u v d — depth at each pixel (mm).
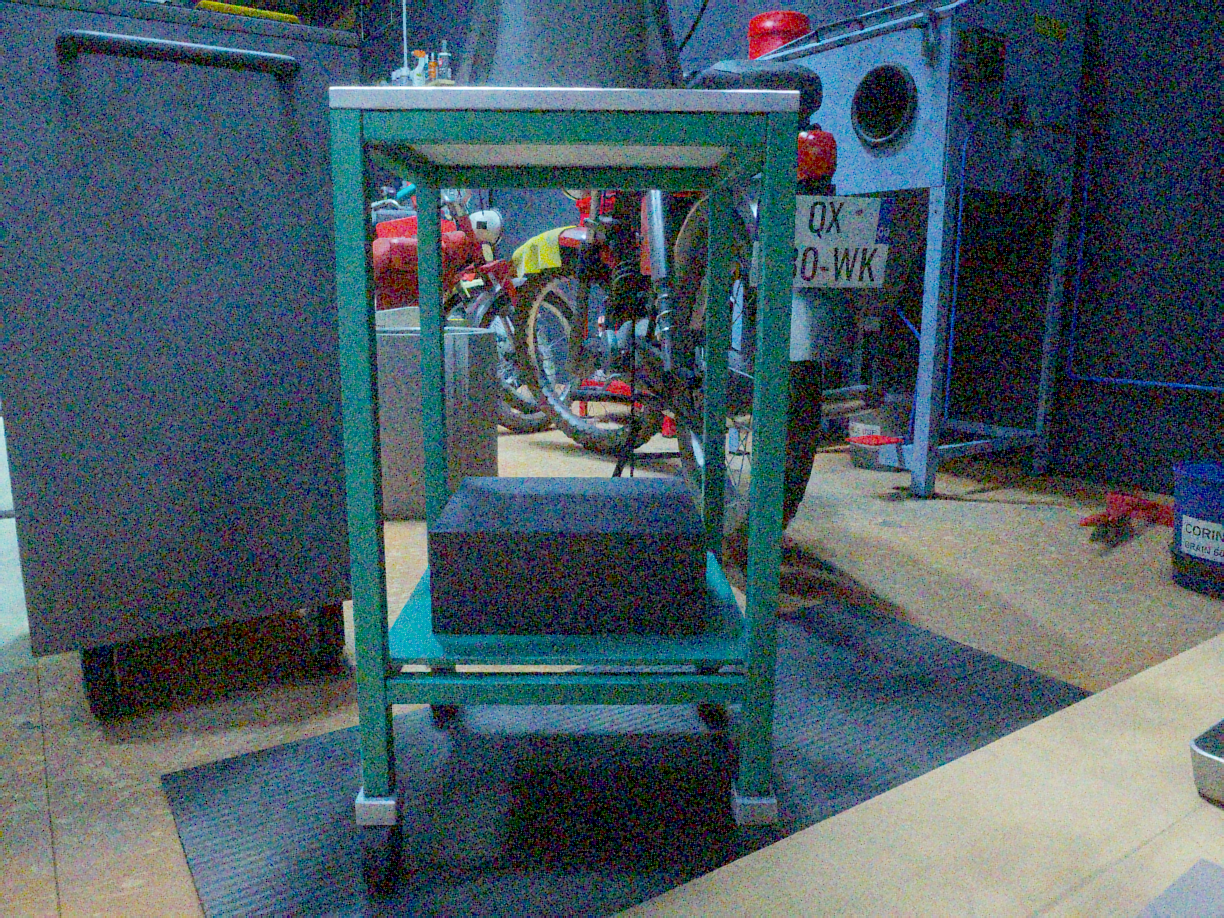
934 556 1862
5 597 1571
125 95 984
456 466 2148
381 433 2097
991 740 1089
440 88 689
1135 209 2423
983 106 2249
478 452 2191
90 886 813
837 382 3386
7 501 2272
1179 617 1513
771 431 743
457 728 1115
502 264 3166
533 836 895
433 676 791
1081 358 2594
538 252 2764
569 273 2762
